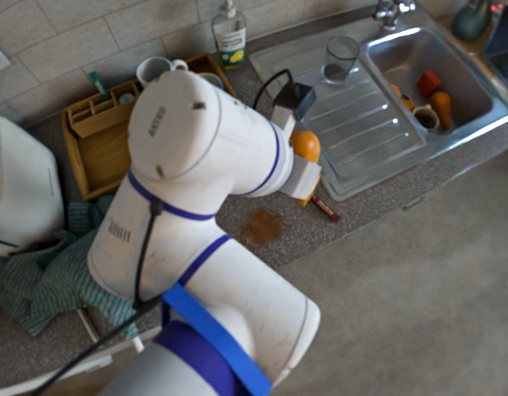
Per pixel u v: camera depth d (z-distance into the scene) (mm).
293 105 361
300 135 449
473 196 1605
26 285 530
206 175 251
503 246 1505
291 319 248
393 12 758
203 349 216
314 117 707
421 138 688
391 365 1307
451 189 1617
